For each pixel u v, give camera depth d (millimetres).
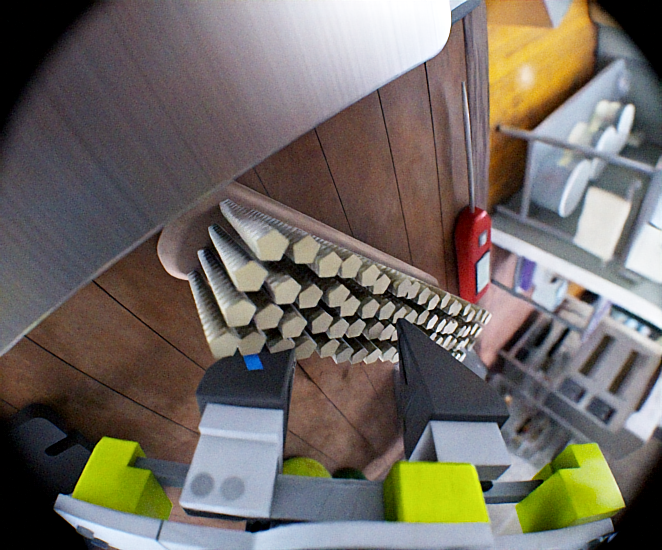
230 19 67
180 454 198
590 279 1803
